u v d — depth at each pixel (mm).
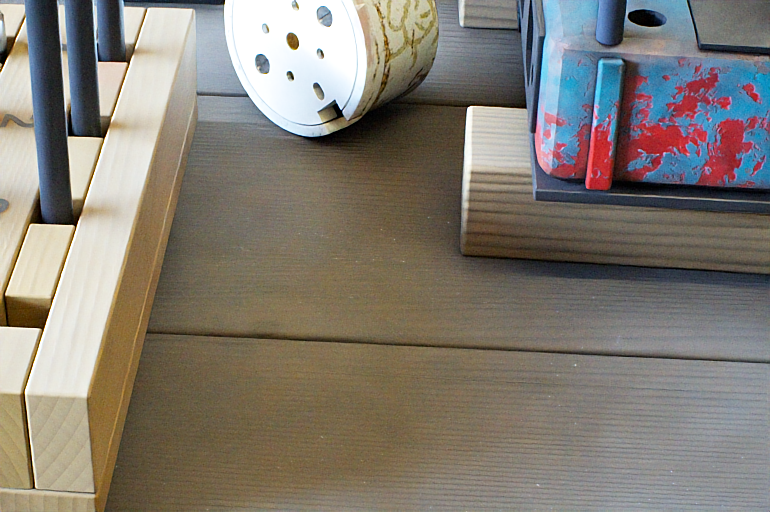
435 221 589
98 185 520
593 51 504
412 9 610
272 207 595
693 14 515
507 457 492
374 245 577
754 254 561
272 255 572
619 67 503
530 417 506
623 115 514
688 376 522
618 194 530
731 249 560
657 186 534
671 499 478
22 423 447
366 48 593
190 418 505
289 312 547
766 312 549
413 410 508
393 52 606
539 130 528
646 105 511
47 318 479
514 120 574
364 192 603
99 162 531
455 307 550
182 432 499
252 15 627
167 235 574
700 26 508
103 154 535
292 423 503
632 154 522
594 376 522
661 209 554
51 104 484
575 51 504
